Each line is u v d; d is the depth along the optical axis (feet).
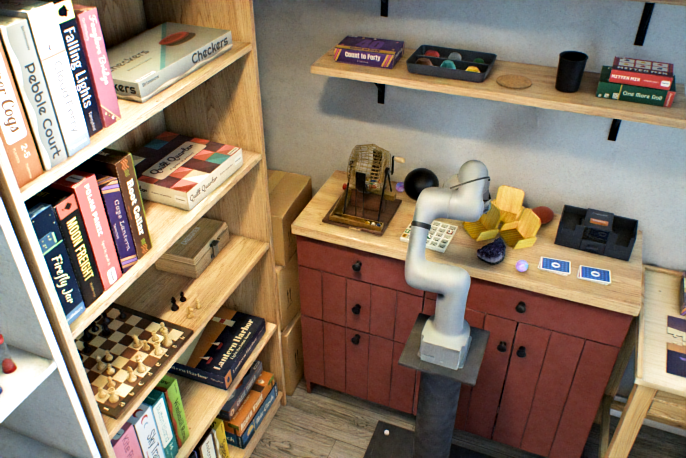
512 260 6.339
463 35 6.373
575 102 5.508
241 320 7.359
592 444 8.011
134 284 6.333
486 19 6.198
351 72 6.144
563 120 6.462
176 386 5.867
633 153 6.373
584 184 6.761
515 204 6.949
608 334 6.152
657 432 8.151
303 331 7.919
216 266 6.559
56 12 3.613
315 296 7.474
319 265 7.160
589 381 6.575
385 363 7.656
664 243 6.783
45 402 4.581
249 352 7.159
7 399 3.906
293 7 6.923
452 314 5.447
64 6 3.658
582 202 6.886
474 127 6.886
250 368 7.880
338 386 8.267
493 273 6.198
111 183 4.342
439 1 6.277
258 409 7.829
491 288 6.394
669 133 6.130
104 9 5.347
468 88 5.780
